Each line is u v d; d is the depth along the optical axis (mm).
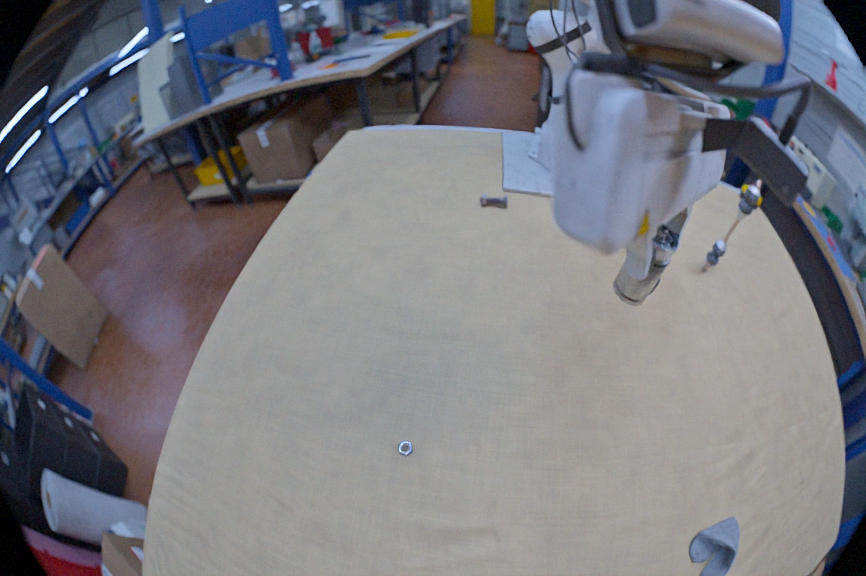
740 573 122
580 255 520
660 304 445
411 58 1927
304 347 431
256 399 378
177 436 329
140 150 2357
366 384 394
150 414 978
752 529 166
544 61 1624
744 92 55
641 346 402
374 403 378
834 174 457
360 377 401
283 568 234
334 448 341
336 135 1825
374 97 2649
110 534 233
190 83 1108
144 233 1963
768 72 670
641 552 220
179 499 265
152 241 1853
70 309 965
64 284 901
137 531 407
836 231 487
